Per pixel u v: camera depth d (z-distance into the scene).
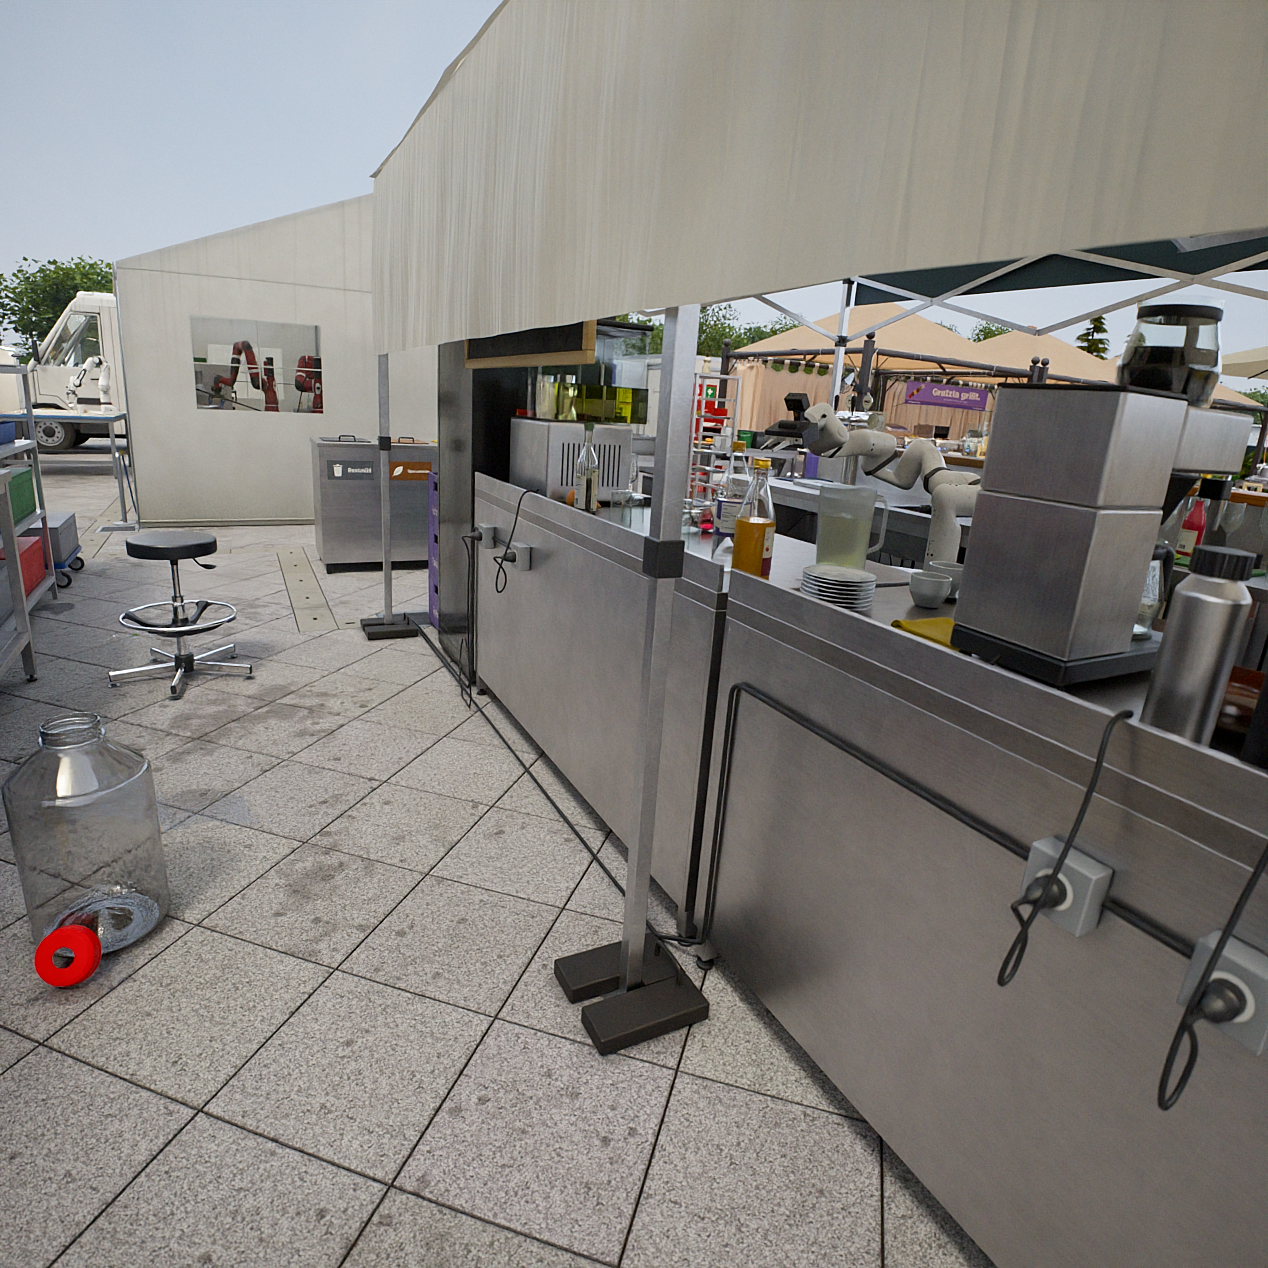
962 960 1.084
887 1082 1.236
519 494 2.624
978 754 1.037
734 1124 1.387
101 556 5.348
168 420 6.286
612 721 2.088
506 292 1.892
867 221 0.815
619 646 2.014
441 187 2.388
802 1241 1.184
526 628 2.662
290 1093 1.381
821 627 1.305
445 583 3.672
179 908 1.850
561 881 2.080
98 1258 1.072
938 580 1.541
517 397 3.127
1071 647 1.081
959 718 1.062
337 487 5.116
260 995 1.604
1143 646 1.200
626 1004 1.597
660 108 1.187
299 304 6.488
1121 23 0.577
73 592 4.429
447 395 3.391
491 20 1.939
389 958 1.745
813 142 0.899
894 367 11.940
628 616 1.954
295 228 6.312
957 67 0.703
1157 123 0.557
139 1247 1.094
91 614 4.049
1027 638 1.137
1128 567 1.092
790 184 0.942
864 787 1.240
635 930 1.604
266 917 1.846
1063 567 1.077
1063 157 0.631
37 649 3.486
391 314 3.204
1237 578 0.846
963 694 1.053
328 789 2.464
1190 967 0.766
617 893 2.044
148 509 6.407
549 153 1.574
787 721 1.407
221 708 3.008
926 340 9.505
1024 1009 0.995
